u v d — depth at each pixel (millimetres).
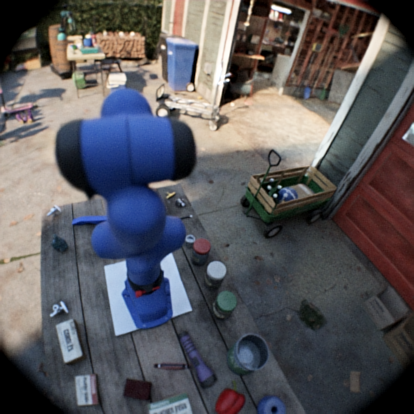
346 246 2317
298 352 1503
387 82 1629
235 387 644
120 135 296
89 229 1002
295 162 3363
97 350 680
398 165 1814
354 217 2315
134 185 348
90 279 844
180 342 751
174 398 591
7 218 1819
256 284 1838
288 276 1940
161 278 768
